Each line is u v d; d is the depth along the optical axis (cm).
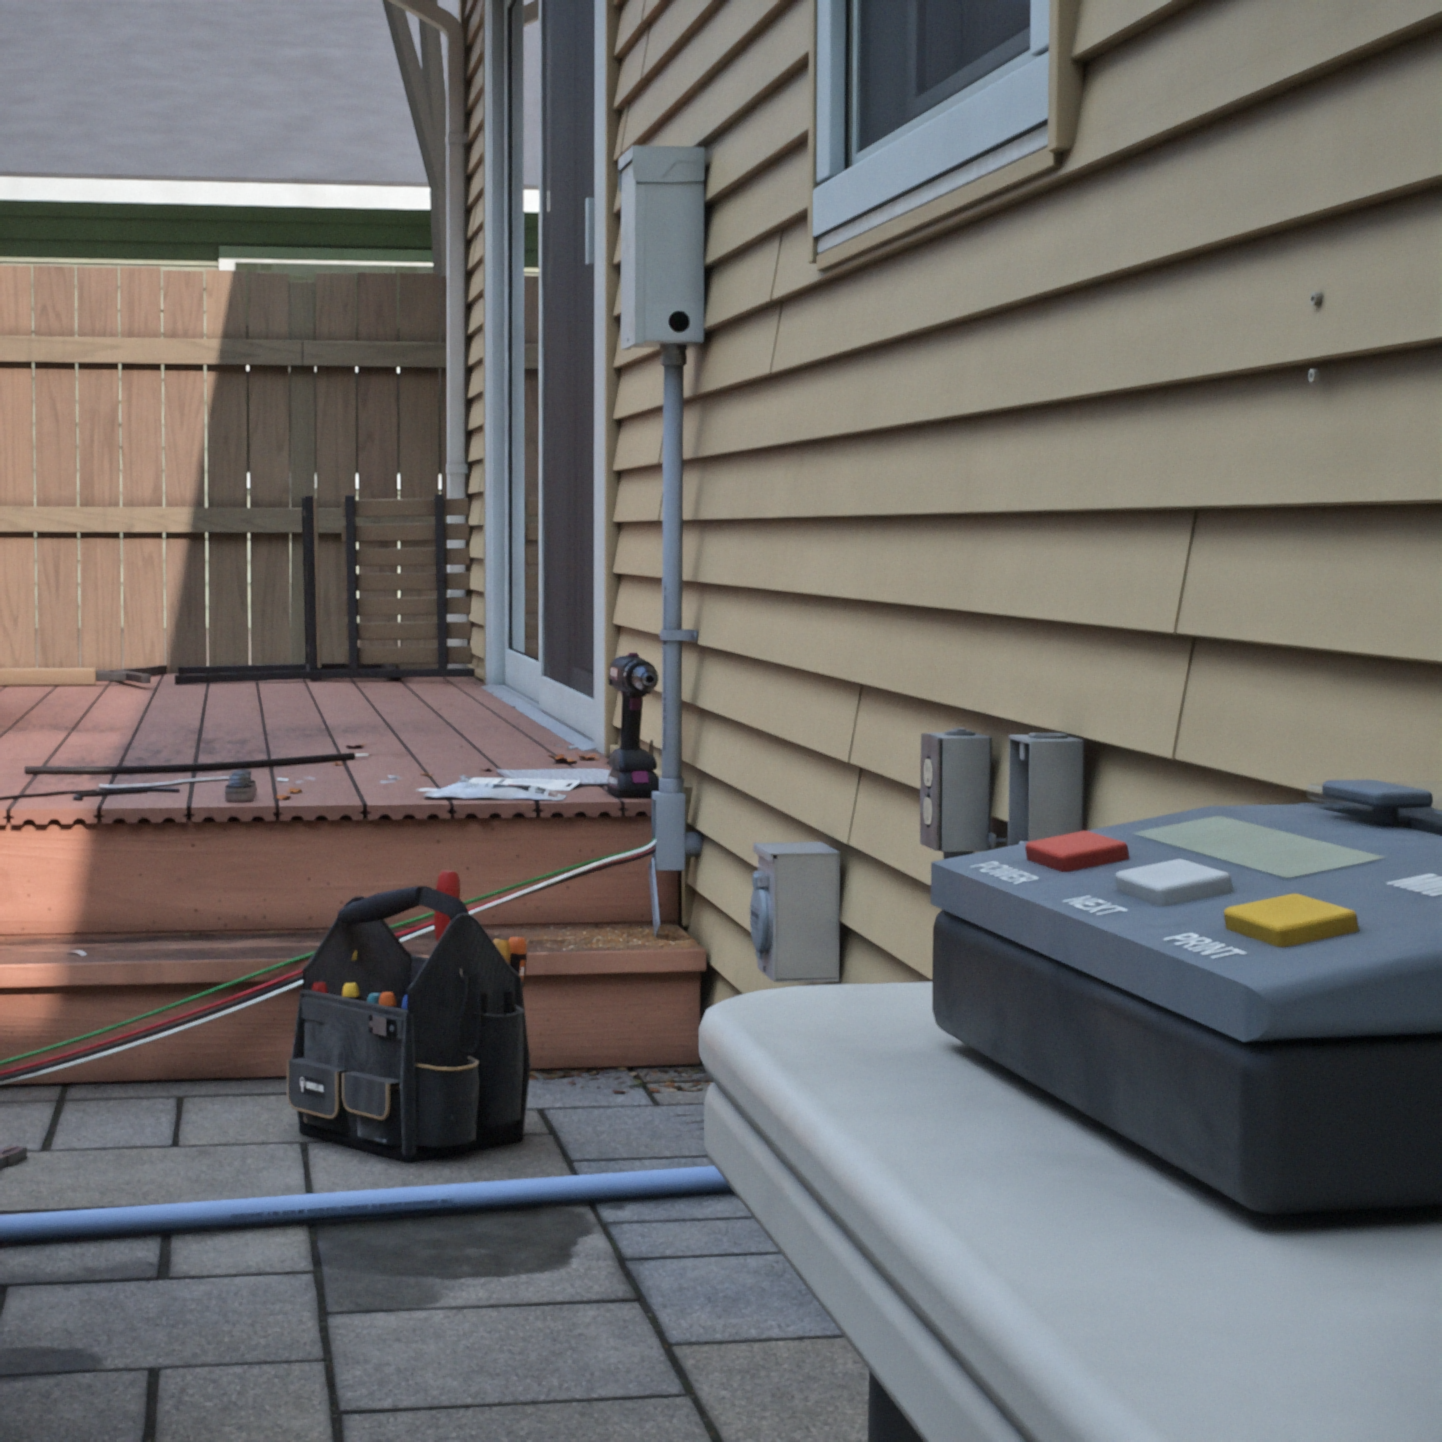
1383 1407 38.8
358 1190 364.5
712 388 438.4
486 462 818.0
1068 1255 46.9
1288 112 203.1
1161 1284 45.1
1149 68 232.9
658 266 445.1
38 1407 273.6
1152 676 232.7
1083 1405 39.6
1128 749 241.4
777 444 387.7
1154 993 52.0
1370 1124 48.2
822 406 360.5
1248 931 51.7
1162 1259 46.7
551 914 468.7
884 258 330.0
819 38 353.9
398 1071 380.9
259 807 457.1
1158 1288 44.9
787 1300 312.9
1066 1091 56.9
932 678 303.4
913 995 73.3
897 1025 68.8
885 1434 68.5
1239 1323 42.9
